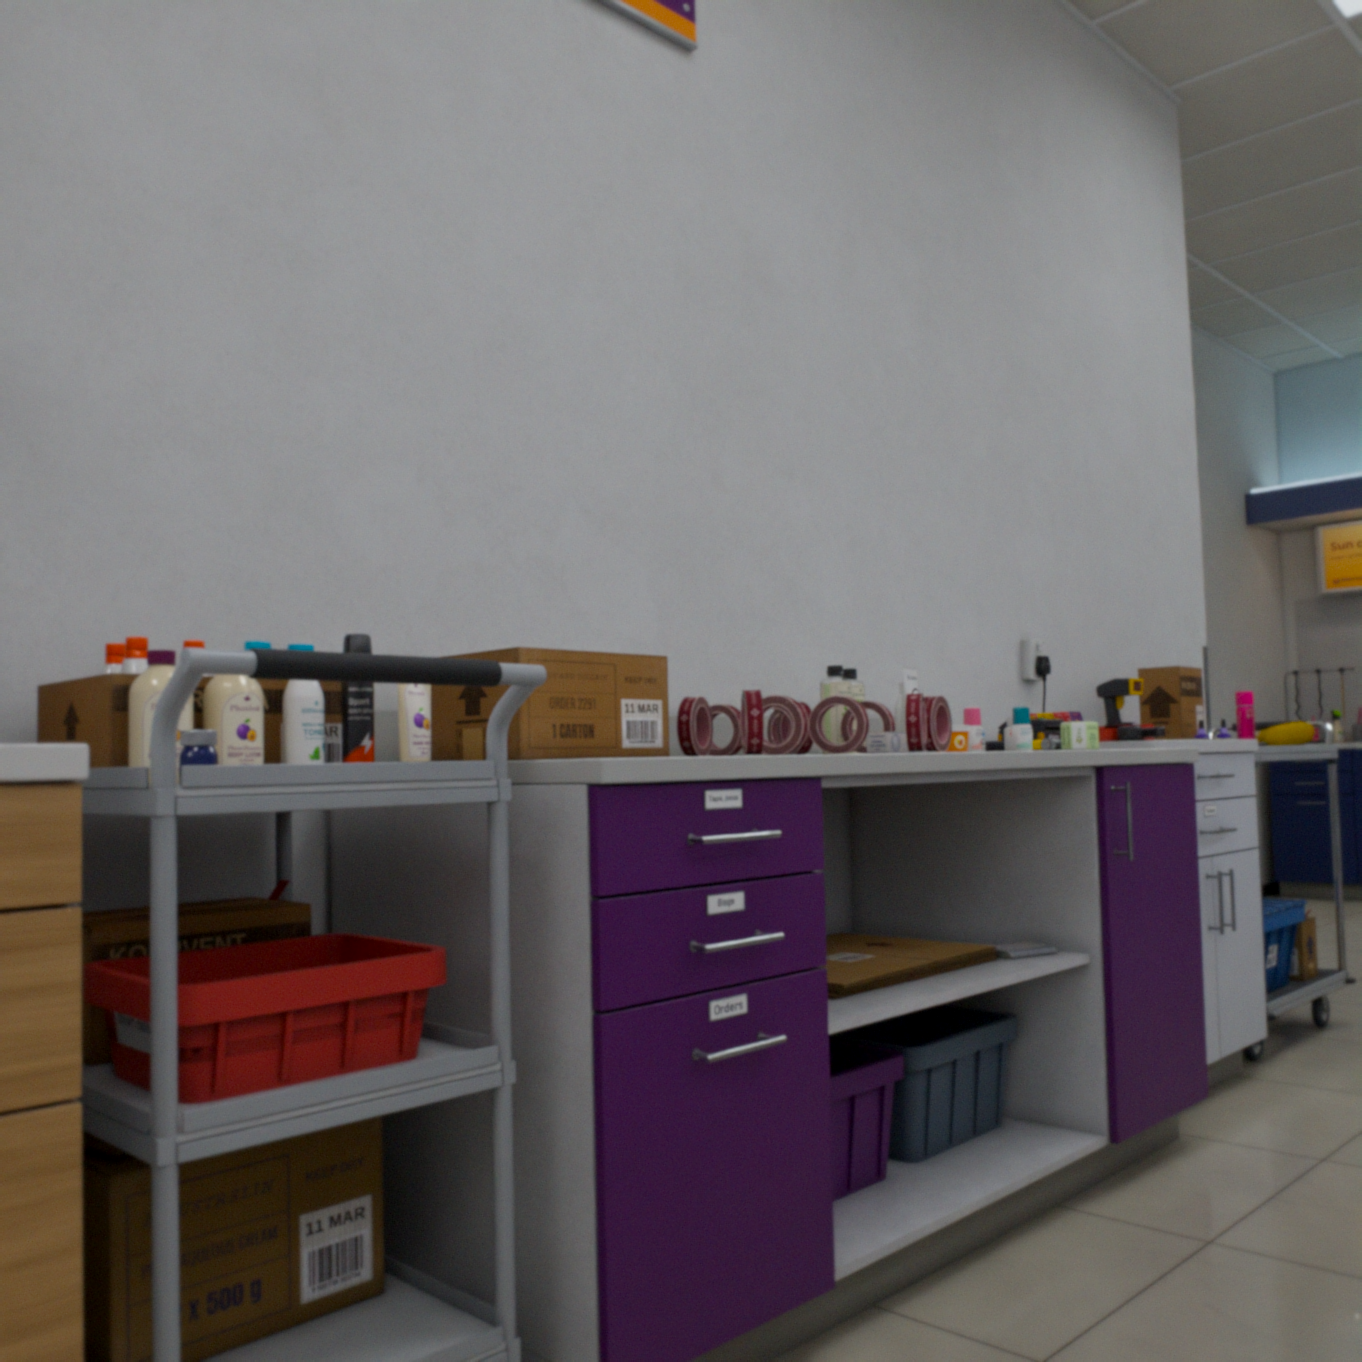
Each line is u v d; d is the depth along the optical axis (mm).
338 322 2093
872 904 2891
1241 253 6155
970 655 3421
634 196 2608
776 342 2910
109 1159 1443
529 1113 1632
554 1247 1590
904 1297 2030
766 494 2851
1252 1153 2706
